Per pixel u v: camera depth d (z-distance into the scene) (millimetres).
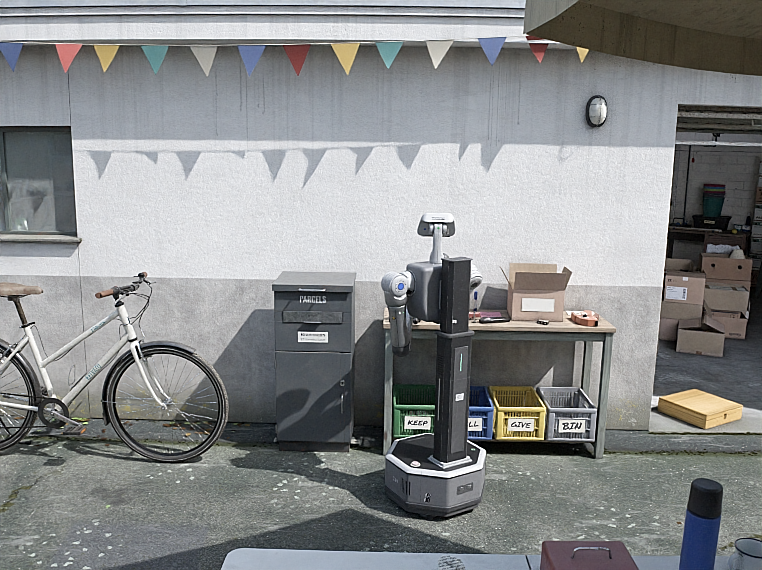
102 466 3810
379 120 4116
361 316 4343
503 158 4143
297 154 4163
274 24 3823
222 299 4341
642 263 4245
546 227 4216
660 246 4223
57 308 4373
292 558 1697
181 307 4356
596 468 3887
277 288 3844
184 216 4247
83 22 3838
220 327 4375
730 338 6833
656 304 4292
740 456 4052
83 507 3354
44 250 4304
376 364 4401
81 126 4155
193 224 4255
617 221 4200
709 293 6829
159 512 3330
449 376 3225
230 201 4224
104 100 4123
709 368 5816
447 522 3290
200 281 4322
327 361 3936
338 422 4004
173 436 4261
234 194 4215
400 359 4391
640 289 4276
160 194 4224
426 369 4400
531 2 1545
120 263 4310
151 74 4089
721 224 9787
